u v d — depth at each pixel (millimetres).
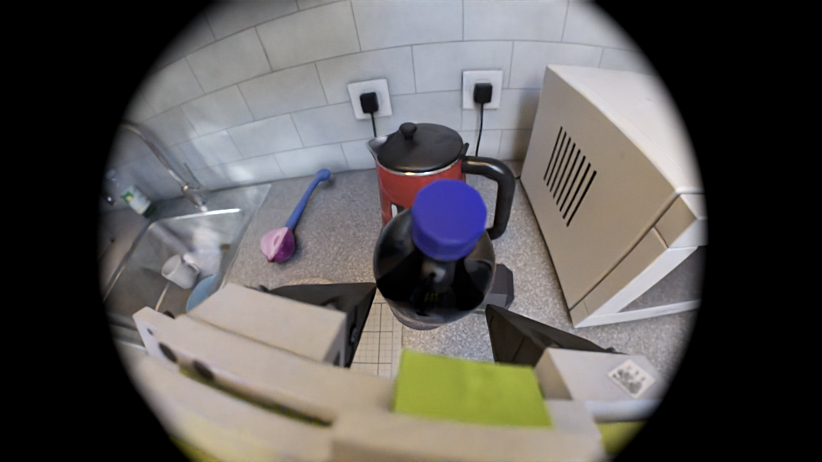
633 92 268
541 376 67
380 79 466
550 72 339
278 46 411
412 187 301
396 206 334
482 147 594
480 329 371
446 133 316
